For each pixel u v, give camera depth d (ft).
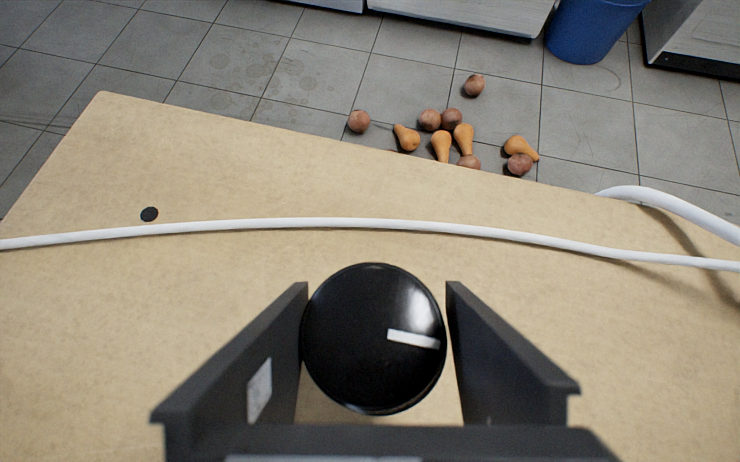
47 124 4.228
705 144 4.256
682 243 0.603
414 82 4.596
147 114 0.700
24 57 4.672
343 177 0.647
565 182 4.006
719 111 4.473
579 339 0.536
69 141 0.670
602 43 4.462
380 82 4.587
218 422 0.168
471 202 0.630
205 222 0.587
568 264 0.585
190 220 0.607
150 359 0.515
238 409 0.198
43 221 0.602
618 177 4.044
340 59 4.746
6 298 0.548
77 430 0.477
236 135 0.682
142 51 4.750
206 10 5.108
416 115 4.371
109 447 0.470
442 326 0.336
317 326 0.342
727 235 0.553
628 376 0.515
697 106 4.501
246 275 0.569
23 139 4.134
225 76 4.588
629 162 4.132
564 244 0.582
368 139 4.210
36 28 4.901
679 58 4.556
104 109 0.703
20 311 0.540
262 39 4.880
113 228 0.583
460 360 0.332
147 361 0.514
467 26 4.935
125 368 0.509
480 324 0.266
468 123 4.332
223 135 0.681
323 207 0.621
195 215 0.611
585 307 0.556
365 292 0.345
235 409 0.194
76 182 0.634
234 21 5.021
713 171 4.098
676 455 0.476
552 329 0.541
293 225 0.592
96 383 0.501
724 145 4.254
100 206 0.615
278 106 4.396
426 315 0.336
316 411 0.491
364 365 0.322
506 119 4.367
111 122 0.690
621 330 0.542
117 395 0.495
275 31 4.950
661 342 0.536
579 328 0.542
